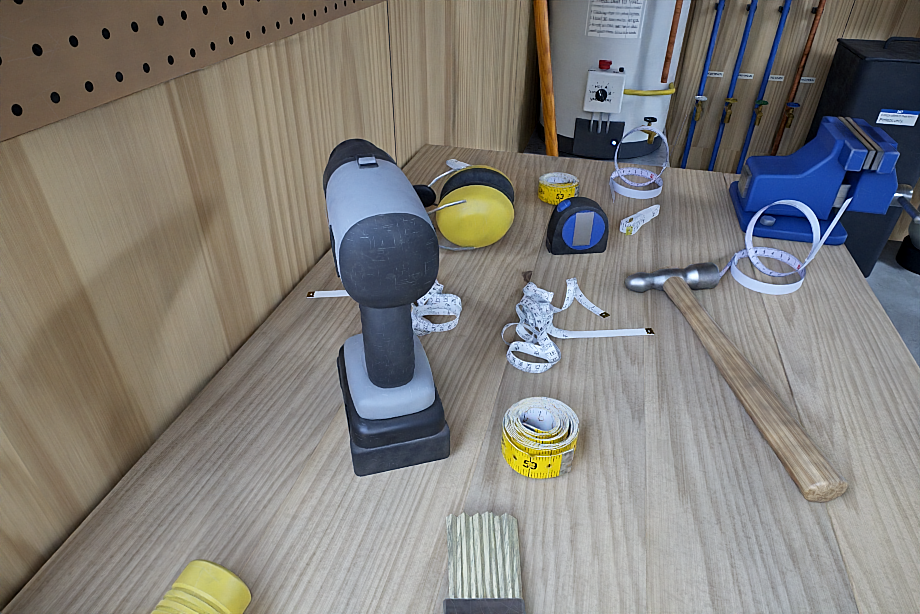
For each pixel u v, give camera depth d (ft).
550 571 1.265
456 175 2.490
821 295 2.179
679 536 1.339
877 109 6.746
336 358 1.853
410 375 1.416
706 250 2.458
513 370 1.812
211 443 1.557
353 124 2.566
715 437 1.590
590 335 1.958
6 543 1.210
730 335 1.970
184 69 1.401
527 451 1.448
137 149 1.397
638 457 1.530
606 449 1.551
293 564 1.274
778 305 2.122
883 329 2.006
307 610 1.191
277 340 1.926
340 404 1.682
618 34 6.511
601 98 6.619
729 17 7.729
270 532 1.338
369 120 2.731
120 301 1.414
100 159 1.298
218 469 1.486
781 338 1.959
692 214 2.746
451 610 1.147
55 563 1.271
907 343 6.730
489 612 1.144
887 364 1.852
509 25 5.787
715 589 1.235
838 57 7.266
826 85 7.545
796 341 1.946
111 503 1.399
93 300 1.335
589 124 7.105
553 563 1.281
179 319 1.633
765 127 8.351
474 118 4.875
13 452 1.195
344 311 2.067
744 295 2.175
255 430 1.597
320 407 1.672
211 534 1.332
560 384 1.761
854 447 1.565
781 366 1.839
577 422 1.522
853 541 1.332
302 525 1.354
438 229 2.596
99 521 1.358
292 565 1.272
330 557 1.288
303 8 1.880
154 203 1.476
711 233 2.587
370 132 2.764
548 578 1.252
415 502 1.409
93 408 1.381
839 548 1.322
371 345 1.333
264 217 1.980
